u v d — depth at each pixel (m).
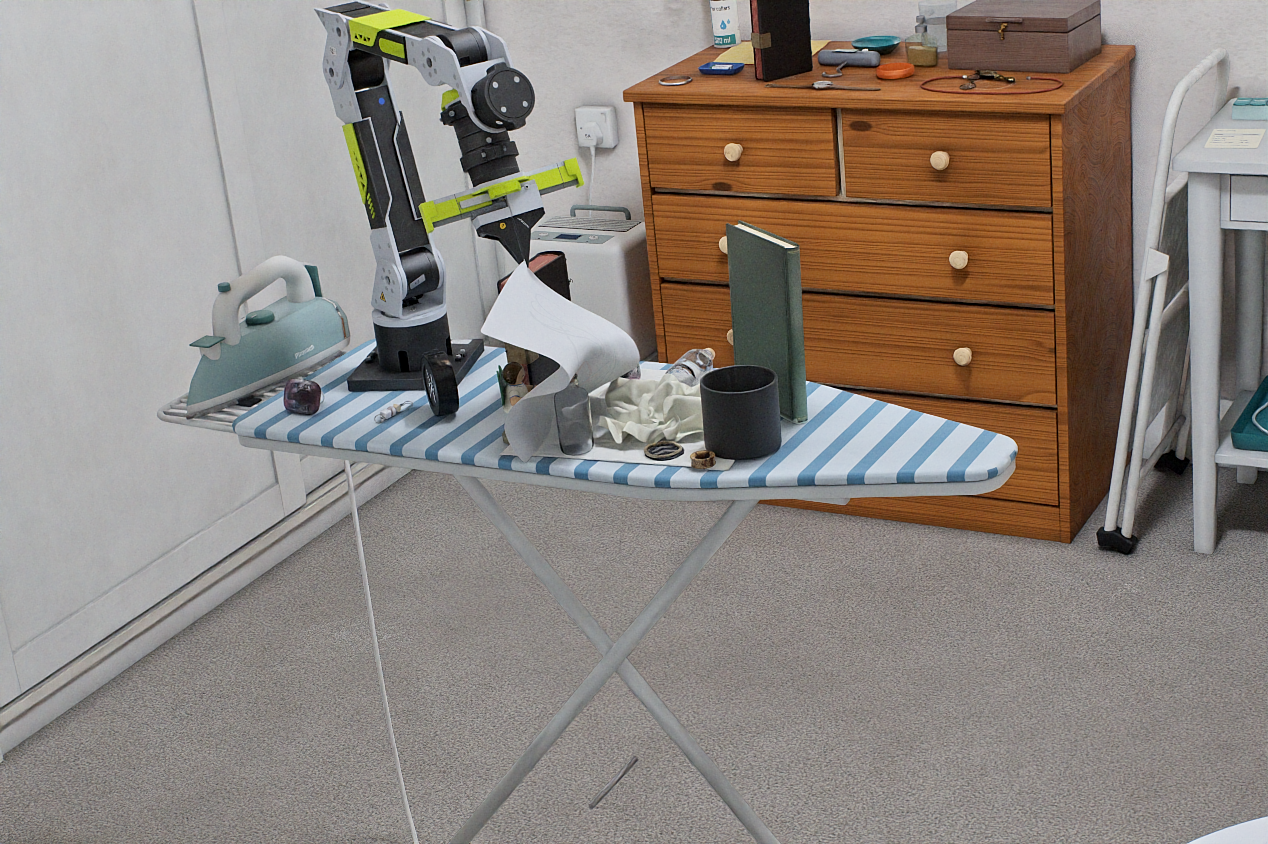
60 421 3.652
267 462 4.171
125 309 3.769
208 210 3.941
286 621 3.983
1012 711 3.417
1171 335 3.936
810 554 4.032
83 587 3.744
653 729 3.475
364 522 4.380
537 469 2.349
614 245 4.402
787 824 3.173
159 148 3.806
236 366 2.656
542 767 3.397
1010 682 3.505
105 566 3.789
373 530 4.338
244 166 4.008
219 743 3.572
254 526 4.143
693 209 4.083
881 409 2.398
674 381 2.406
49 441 3.633
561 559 4.120
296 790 3.405
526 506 4.376
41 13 3.519
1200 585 3.760
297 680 3.757
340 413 2.556
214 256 3.969
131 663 3.873
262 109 4.093
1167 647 3.563
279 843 3.262
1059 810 3.137
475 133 2.339
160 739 3.605
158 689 3.777
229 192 3.977
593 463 2.333
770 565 4.005
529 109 2.302
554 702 3.592
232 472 4.079
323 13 2.528
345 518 4.409
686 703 3.545
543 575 2.670
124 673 3.848
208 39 3.882
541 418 2.416
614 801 3.281
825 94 3.847
